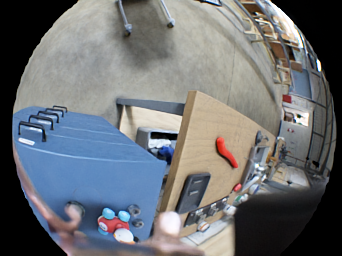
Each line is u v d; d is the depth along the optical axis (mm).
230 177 687
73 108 888
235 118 576
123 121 958
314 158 5598
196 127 436
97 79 962
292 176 2221
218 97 1908
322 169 2967
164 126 1178
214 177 577
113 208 286
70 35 615
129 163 294
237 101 2264
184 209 491
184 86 1512
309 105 6404
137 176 313
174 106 521
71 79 808
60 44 582
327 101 3714
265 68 3163
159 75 1302
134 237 338
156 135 1027
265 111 3484
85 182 235
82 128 454
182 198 450
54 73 669
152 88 1294
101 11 688
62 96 793
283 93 5934
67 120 503
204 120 452
